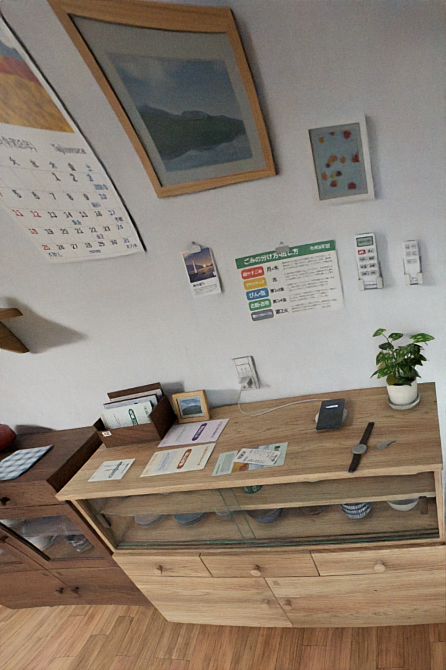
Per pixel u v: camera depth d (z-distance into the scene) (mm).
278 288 1157
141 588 1430
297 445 1166
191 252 1052
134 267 1066
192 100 832
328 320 1240
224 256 1078
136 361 1269
